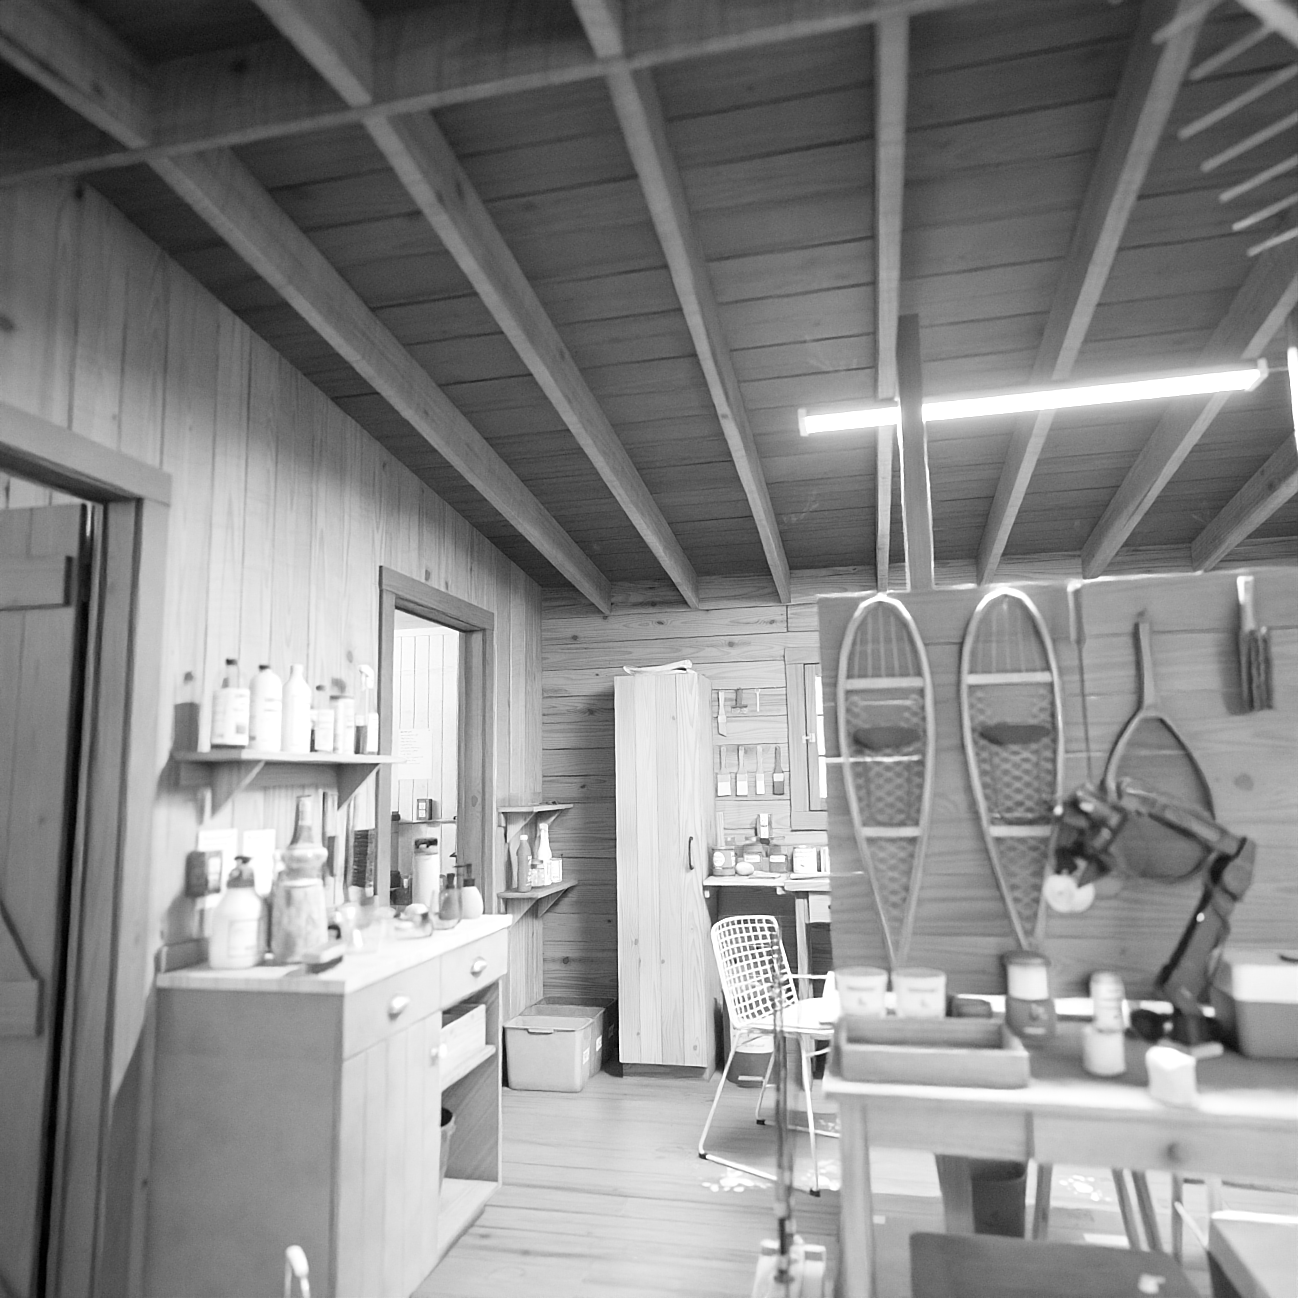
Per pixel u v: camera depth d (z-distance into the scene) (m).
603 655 4.900
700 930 4.204
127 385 2.230
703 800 4.355
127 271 2.254
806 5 1.539
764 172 2.095
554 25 1.642
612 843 4.766
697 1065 4.135
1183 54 1.605
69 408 2.063
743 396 3.052
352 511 3.188
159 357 2.338
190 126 1.797
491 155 2.053
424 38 1.701
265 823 2.654
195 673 2.406
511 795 4.466
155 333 2.329
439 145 1.976
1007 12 1.714
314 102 1.738
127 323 2.241
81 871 2.131
